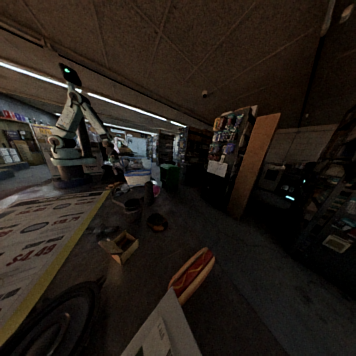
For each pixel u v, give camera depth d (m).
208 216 1.668
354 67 1.035
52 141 0.450
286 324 0.650
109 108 3.142
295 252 1.096
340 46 0.869
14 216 0.299
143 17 0.821
